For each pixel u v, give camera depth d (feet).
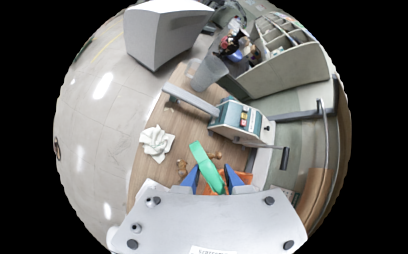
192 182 0.261
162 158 1.132
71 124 1.441
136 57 2.586
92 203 1.656
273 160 1.603
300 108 1.292
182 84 1.329
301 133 1.204
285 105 1.654
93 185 1.980
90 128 2.155
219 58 1.815
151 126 1.123
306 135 1.098
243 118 1.107
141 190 0.931
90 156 2.105
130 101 3.070
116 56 2.408
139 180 1.010
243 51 2.546
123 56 2.615
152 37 1.550
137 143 3.232
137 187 0.985
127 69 2.850
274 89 1.842
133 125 3.162
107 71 2.331
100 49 1.643
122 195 2.693
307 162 0.955
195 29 2.485
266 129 1.171
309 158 0.941
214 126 1.315
